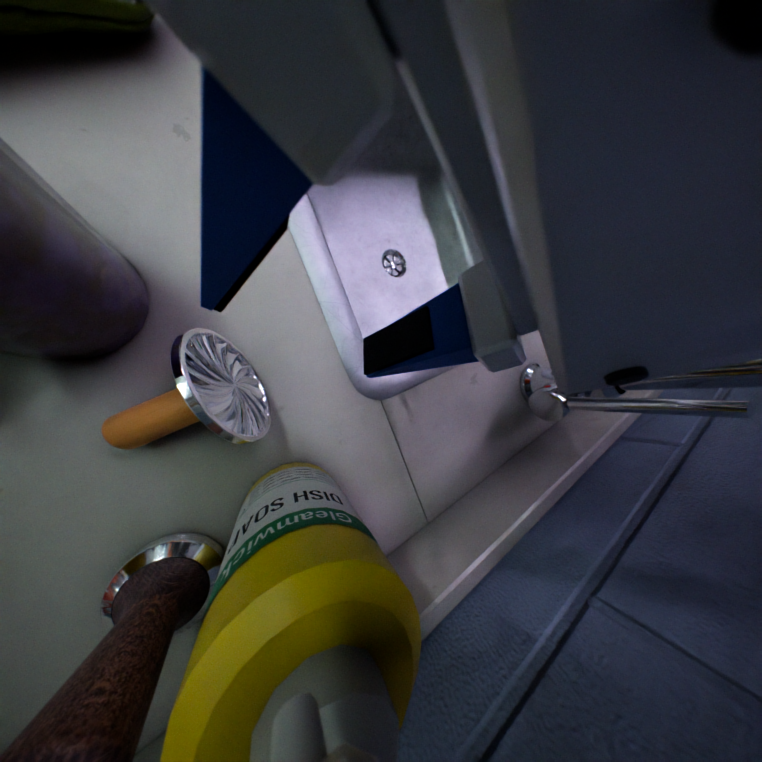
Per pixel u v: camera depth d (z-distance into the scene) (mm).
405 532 212
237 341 163
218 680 52
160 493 144
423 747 111
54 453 126
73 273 91
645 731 95
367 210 417
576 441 256
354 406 197
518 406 282
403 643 69
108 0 126
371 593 67
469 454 247
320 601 61
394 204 441
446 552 184
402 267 451
